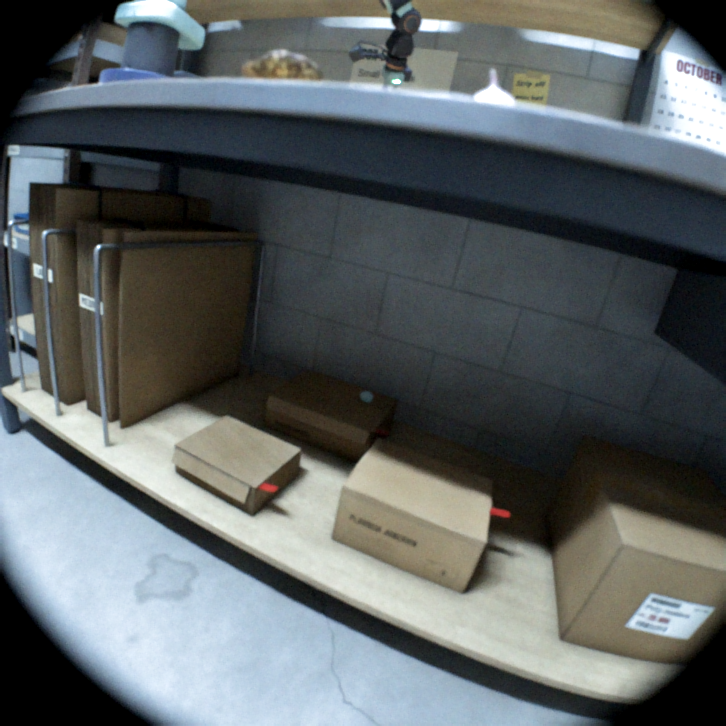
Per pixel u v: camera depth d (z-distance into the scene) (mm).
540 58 887
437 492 726
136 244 764
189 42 681
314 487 870
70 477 908
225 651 626
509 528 862
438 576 677
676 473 754
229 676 586
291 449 862
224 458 786
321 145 454
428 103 368
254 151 486
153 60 606
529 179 388
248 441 857
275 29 1092
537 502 972
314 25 1050
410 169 426
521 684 659
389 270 1169
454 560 656
